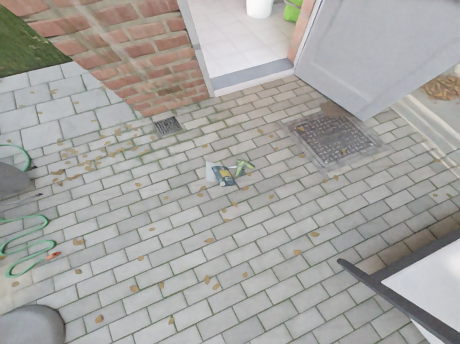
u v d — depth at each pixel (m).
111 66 0.681
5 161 0.924
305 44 1.007
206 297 0.708
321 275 0.738
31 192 0.861
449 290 0.529
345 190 0.883
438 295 0.524
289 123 1.036
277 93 1.131
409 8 0.574
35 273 0.730
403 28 0.620
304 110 1.076
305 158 0.949
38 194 0.838
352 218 0.830
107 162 0.929
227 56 1.255
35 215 0.803
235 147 0.972
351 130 1.026
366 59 0.783
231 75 1.182
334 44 0.841
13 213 0.821
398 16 0.607
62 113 1.048
